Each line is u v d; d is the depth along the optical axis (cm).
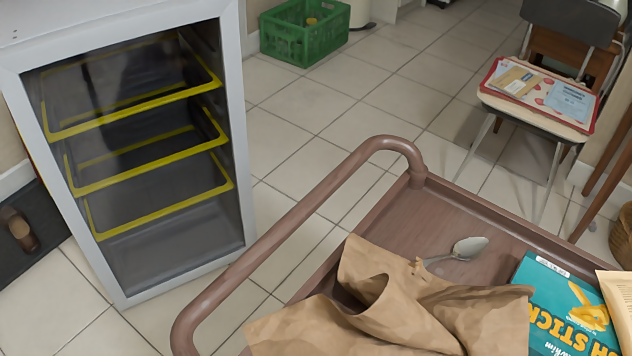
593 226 151.8
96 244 99.1
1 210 139.7
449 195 59.9
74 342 112.0
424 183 61.6
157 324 119.2
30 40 65.9
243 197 119.4
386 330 37.2
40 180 151.5
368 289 40.7
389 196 57.2
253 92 208.1
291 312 43.4
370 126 192.8
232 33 85.8
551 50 156.8
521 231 55.3
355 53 242.4
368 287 40.5
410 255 53.1
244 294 128.9
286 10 238.7
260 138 182.8
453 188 58.9
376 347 40.2
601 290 44.8
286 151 177.5
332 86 215.2
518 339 37.0
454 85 223.7
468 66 240.7
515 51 261.8
